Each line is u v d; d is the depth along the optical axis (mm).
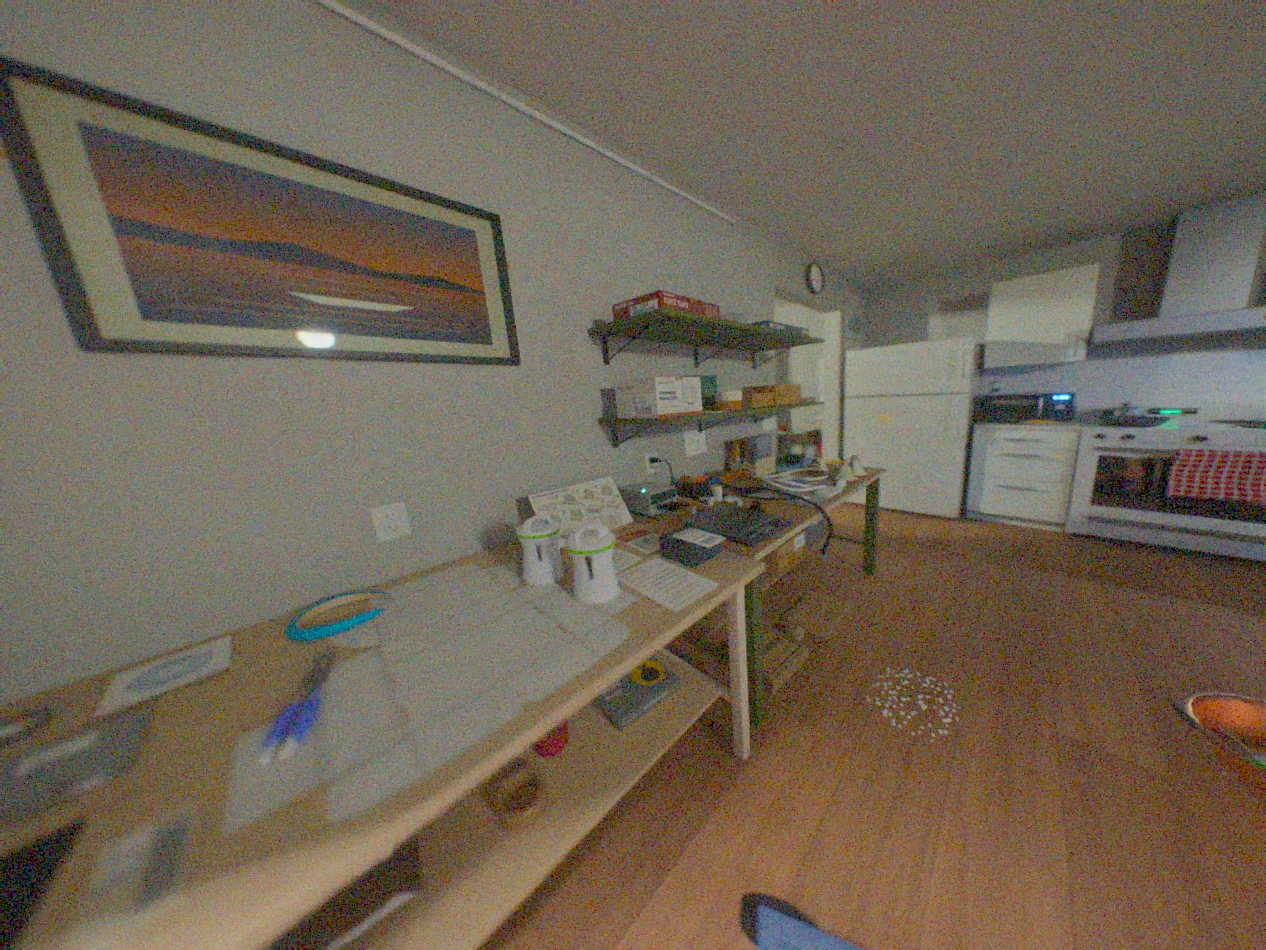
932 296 2906
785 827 817
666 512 1275
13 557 544
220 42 638
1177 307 2006
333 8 724
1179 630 1371
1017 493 2353
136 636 629
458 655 597
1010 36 910
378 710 495
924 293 2937
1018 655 1289
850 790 885
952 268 2744
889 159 1380
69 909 309
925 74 1009
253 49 664
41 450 553
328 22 729
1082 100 1135
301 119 714
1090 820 801
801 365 3651
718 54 917
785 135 1221
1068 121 1225
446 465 950
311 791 395
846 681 1215
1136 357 2275
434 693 520
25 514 548
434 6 774
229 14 642
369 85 780
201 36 623
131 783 415
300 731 454
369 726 471
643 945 652
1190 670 1186
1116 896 682
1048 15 862
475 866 622
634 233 1323
